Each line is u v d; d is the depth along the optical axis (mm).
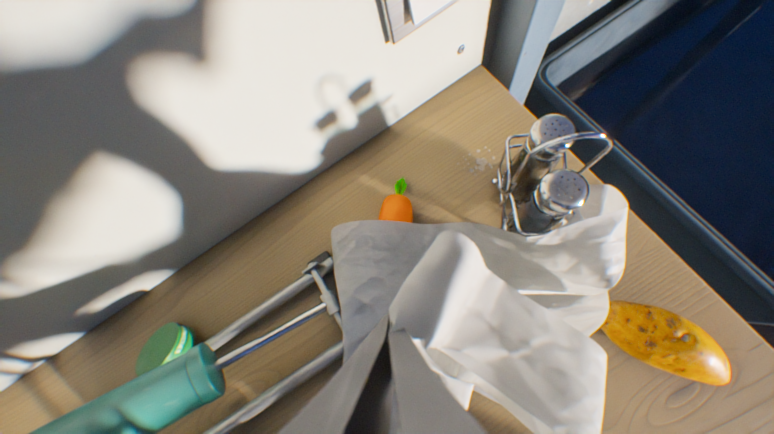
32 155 191
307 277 331
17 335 321
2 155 182
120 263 318
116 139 212
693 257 417
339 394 63
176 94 209
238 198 338
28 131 180
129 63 180
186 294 379
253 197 352
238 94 235
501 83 408
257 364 337
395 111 368
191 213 316
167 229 315
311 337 334
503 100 367
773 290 345
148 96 200
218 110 237
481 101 372
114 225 273
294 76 249
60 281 292
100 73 176
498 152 350
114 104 193
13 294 273
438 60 334
